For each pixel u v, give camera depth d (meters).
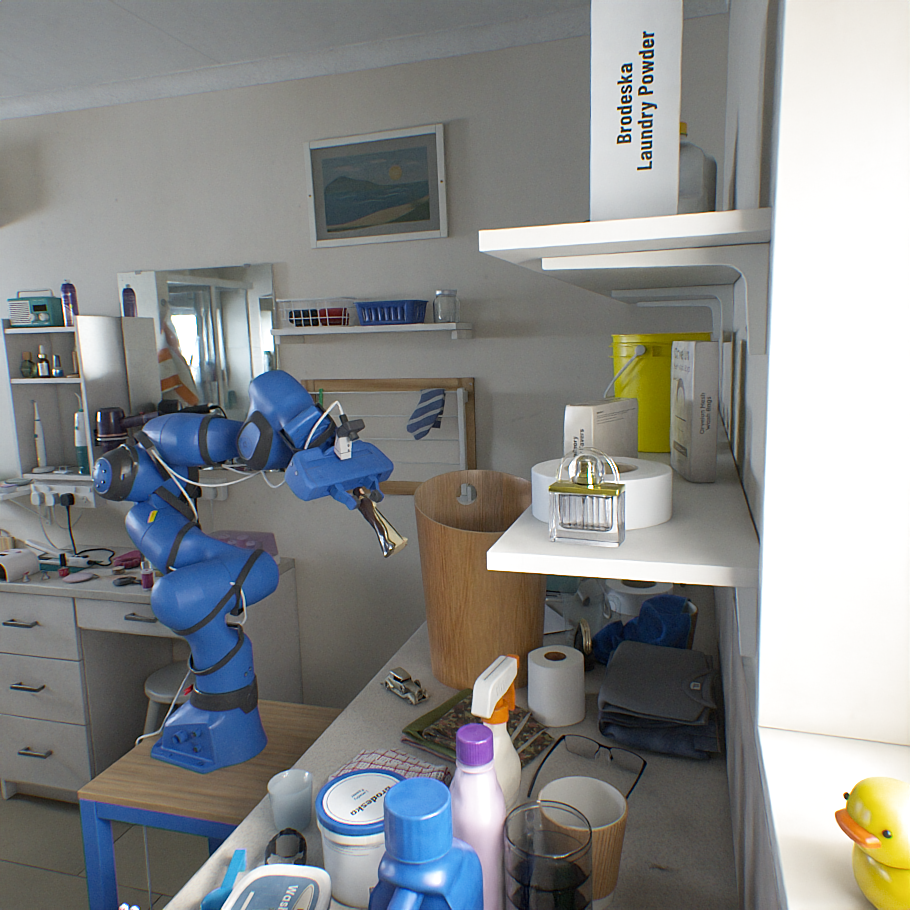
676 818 1.008
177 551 1.476
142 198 2.569
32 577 2.492
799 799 0.517
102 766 2.516
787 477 0.573
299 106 2.347
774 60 0.715
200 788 1.371
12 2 1.914
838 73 0.523
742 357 1.061
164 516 1.533
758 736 0.599
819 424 0.560
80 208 2.651
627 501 0.780
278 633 2.518
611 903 0.864
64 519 2.898
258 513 2.631
